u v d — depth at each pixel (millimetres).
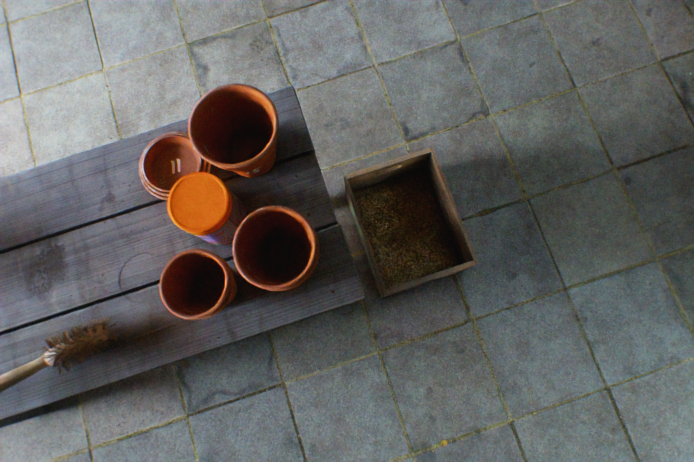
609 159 1650
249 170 765
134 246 827
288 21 1813
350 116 1721
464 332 1549
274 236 761
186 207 700
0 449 1534
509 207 1629
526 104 1705
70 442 1529
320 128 1716
